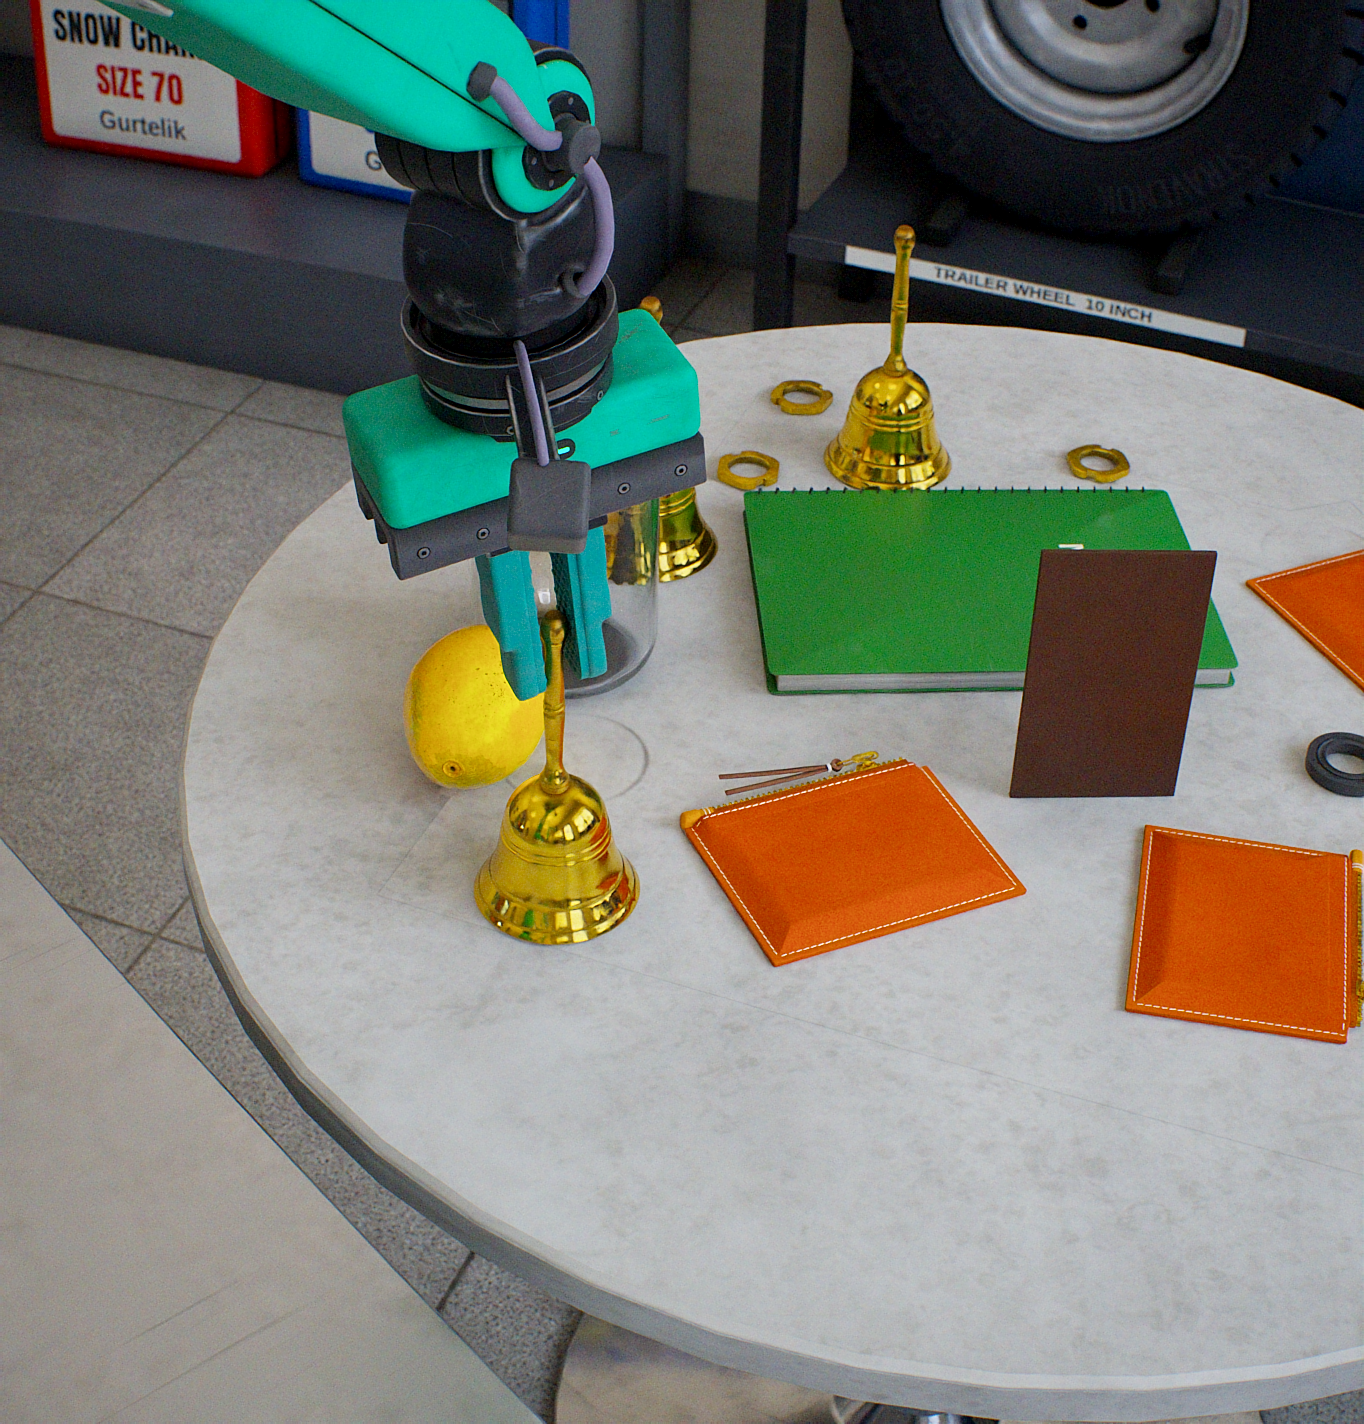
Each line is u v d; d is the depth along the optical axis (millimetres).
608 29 2376
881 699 1018
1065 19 2047
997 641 1034
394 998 864
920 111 2094
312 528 1117
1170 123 2014
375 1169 814
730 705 1012
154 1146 813
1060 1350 739
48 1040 853
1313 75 1933
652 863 929
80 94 2353
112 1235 779
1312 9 1898
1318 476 1180
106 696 1872
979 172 2108
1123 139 2041
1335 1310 752
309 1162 1482
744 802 951
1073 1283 762
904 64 2072
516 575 804
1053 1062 845
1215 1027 860
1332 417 1230
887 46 2069
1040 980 879
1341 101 1990
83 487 2126
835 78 2340
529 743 942
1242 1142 814
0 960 886
